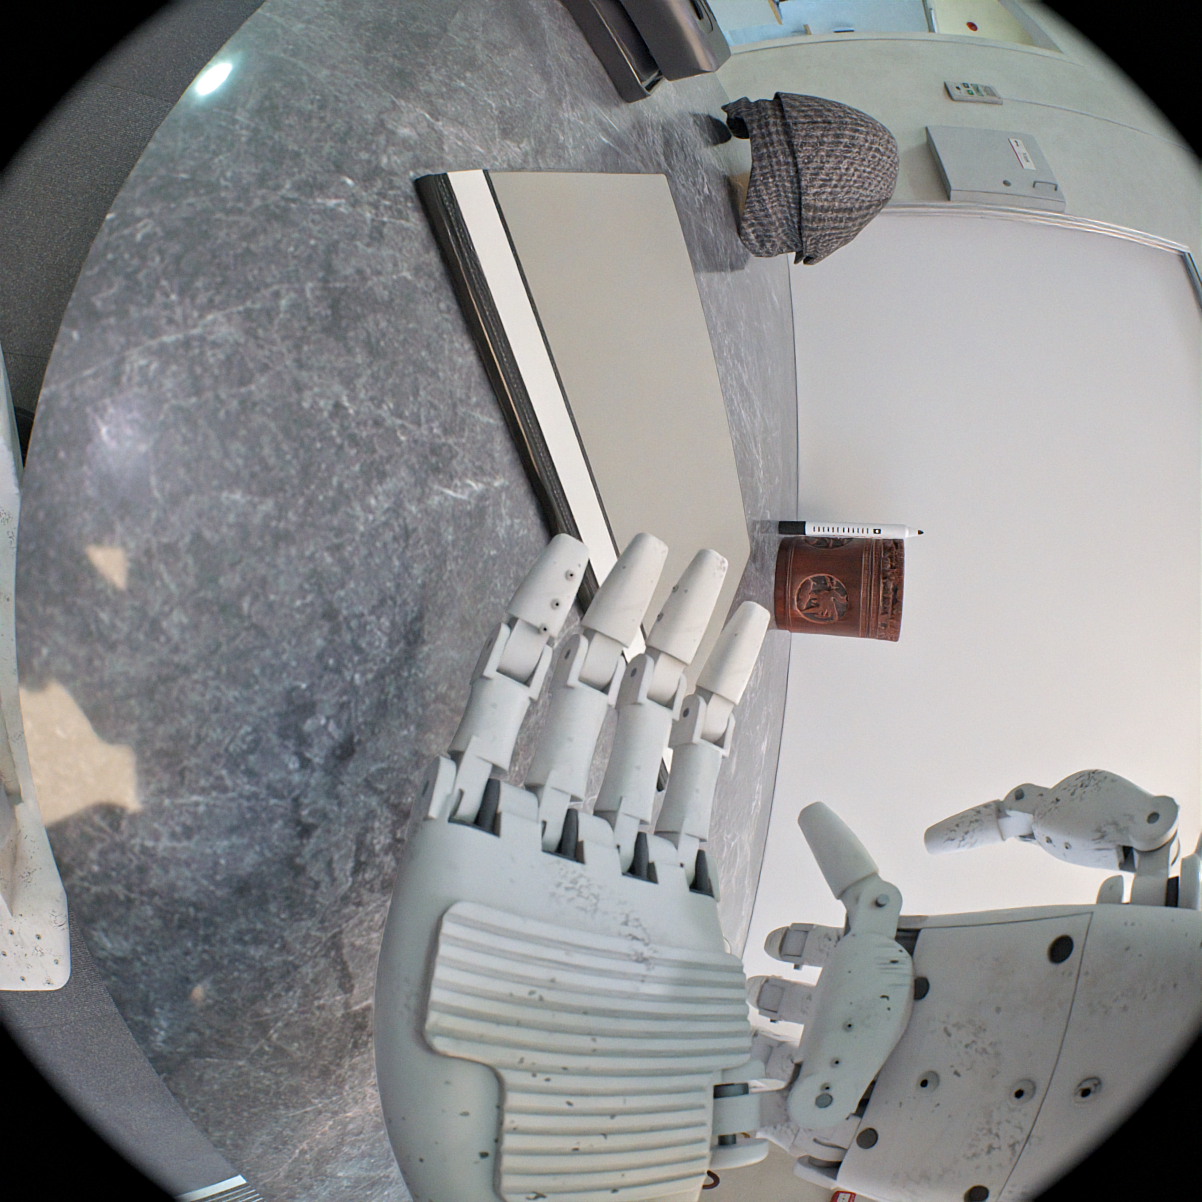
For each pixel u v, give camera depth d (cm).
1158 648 40.5
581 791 11.8
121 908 6.2
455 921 7.3
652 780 12.9
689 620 14.5
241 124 6.5
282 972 9.6
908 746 58.9
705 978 9.0
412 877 8.4
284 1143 7.4
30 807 21.4
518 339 16.2
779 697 63.1
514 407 16.4
